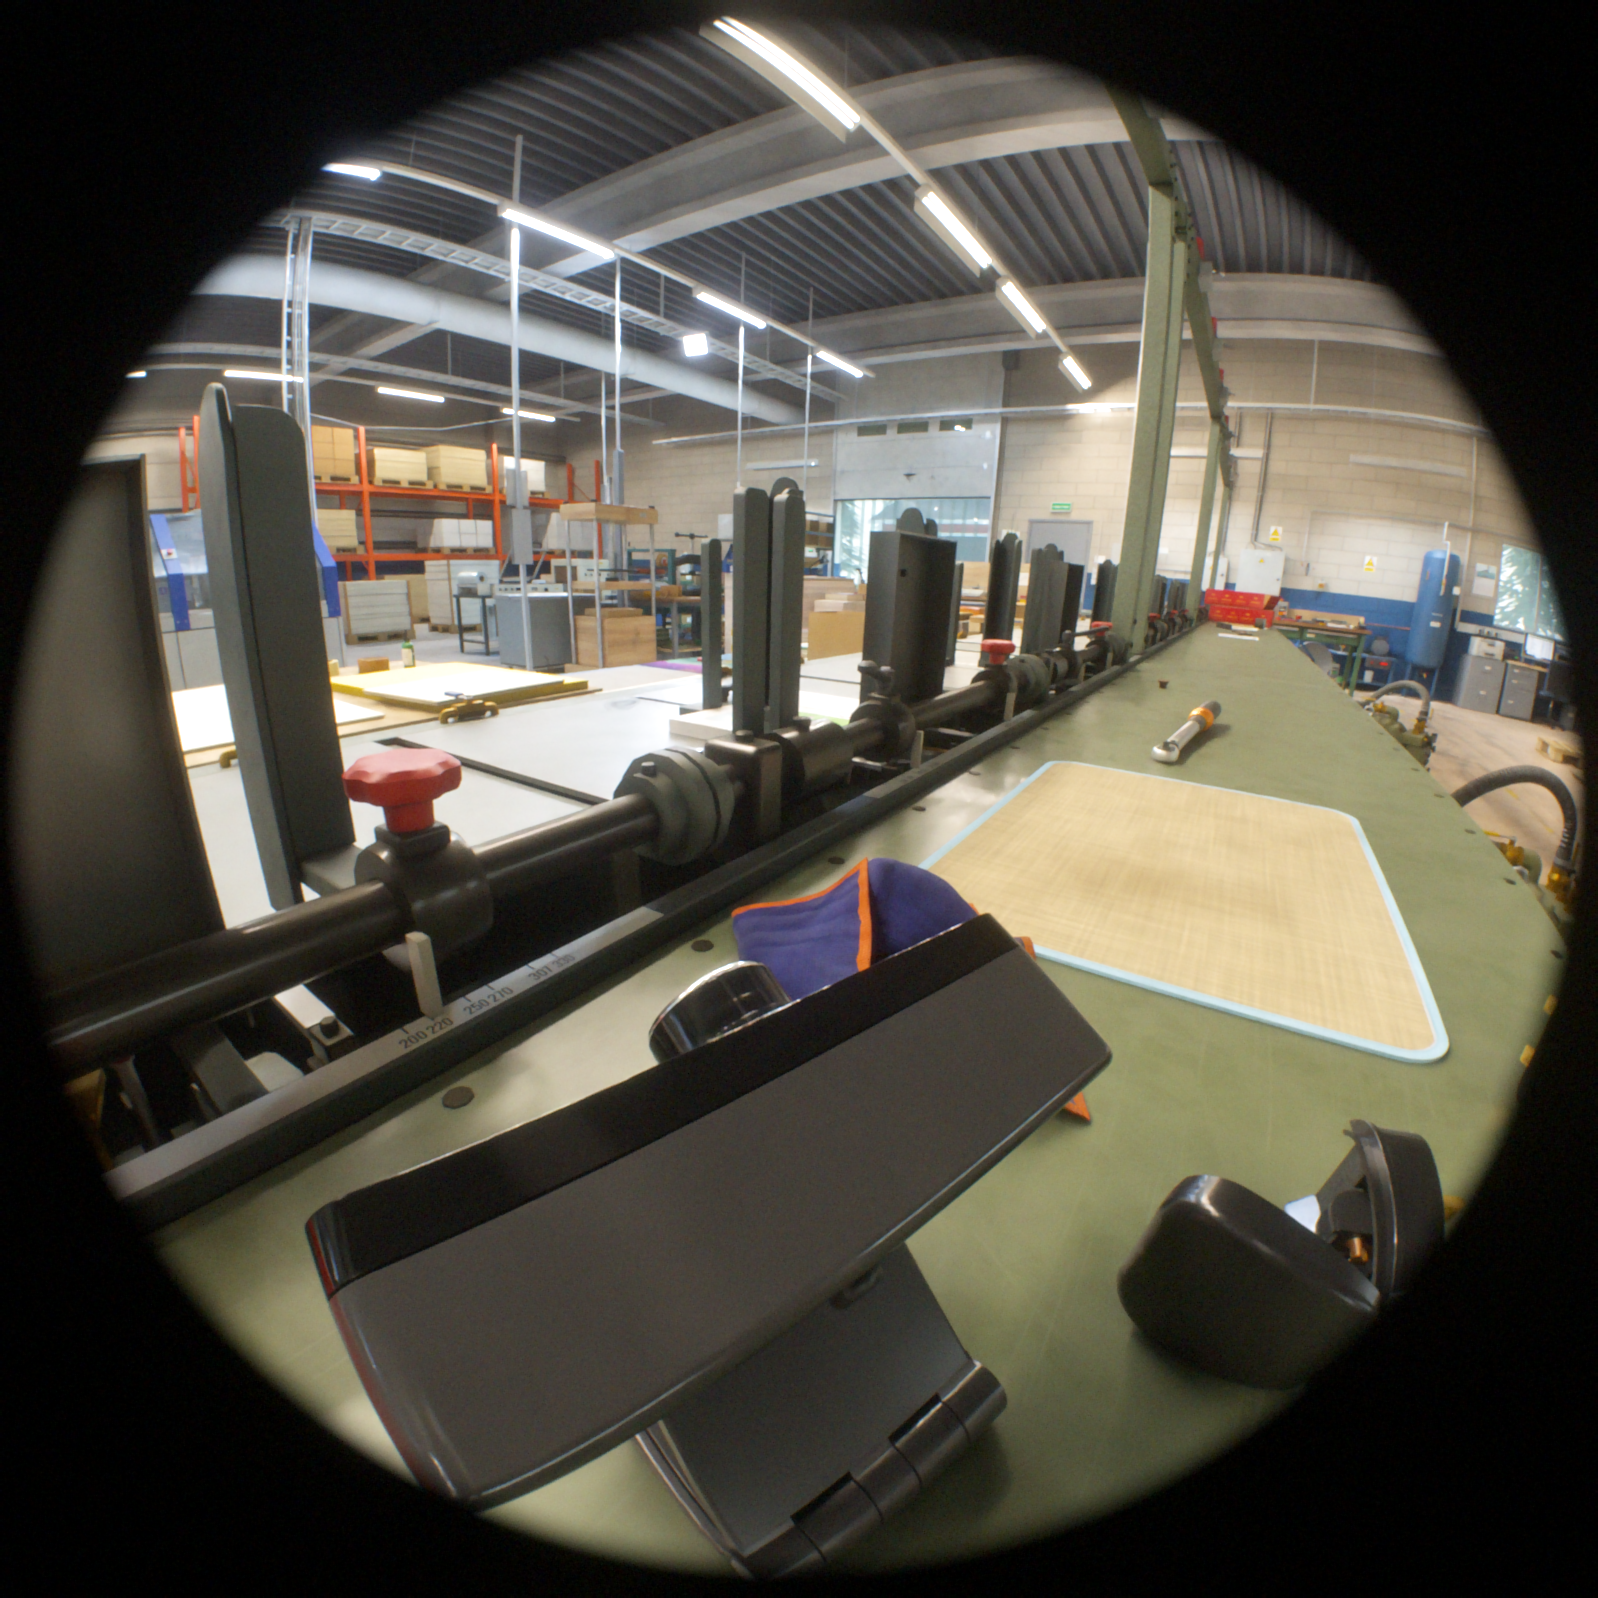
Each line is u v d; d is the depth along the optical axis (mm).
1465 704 7830
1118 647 1391
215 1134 172
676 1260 79
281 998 256
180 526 4325
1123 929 334
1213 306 7318
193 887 230
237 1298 136
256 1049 624
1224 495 4693
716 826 351
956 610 1341
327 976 414
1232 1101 220
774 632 458
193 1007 178
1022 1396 132
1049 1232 174
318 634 280
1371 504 8350
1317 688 1326
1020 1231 174
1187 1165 194
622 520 6401
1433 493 7848
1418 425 7703
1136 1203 182
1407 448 7881
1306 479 8730
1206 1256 125
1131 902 363
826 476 12817
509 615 6706
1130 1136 207
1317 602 9063
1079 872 399
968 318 8936
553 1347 68
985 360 10631
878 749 547
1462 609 8010
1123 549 1377
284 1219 162
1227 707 1017
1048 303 8333
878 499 12290
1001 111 4108
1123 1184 189
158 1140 252
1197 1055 245
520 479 6038
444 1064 227
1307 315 6777
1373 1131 136
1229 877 397
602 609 6720
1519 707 7353
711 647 753
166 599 4102
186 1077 567
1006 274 6300
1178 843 449
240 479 239
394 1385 60
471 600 11116
